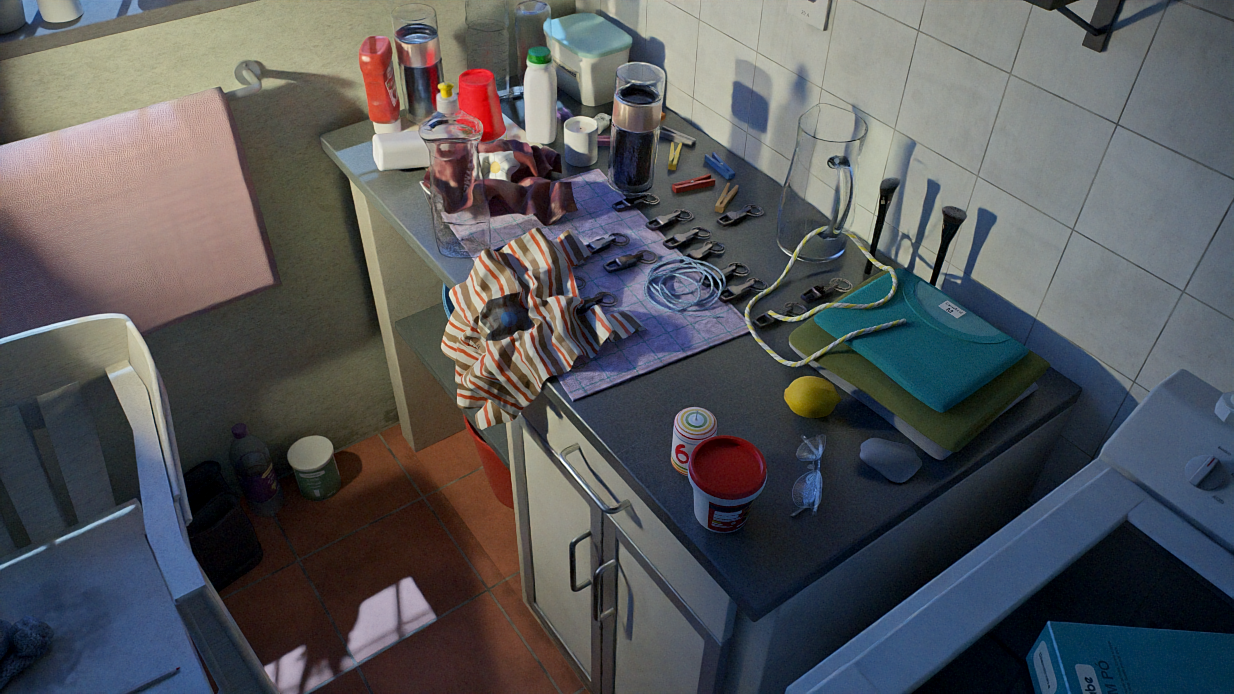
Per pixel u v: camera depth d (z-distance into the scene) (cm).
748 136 165.8
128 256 157.6
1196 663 81.1
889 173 142.0
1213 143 101.9
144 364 145.7
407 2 172.9
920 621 90.5
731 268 143.7
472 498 218.4
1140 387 120.9
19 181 141.2
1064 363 129.2
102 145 146.0
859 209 150.2
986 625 90.3
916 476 115.8
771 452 118.3
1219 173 102.6
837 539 108.7
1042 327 129.9
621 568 138.1
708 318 136.2
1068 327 126.4
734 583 104.3
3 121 144.9
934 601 92.1
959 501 123.3
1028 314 131.0
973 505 128.1
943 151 132.1
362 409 224.8
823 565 106.4
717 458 106.7
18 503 147.5
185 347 186.5
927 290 131.1
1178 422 103.2
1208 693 79.1
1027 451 128.7
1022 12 114.1
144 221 155.9
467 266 144.8
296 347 202.7
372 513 214.8
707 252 146.5
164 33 151.3
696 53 168.7
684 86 175.4
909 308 128.1
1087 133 113.3
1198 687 79.5
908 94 133.2
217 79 160.4
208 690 132.5
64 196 145.7
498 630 193.7
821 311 131.0
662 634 134.8
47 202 144.7
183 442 199.3
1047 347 130.5
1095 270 119.7
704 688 128.4
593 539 141.6
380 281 192.3
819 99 148.0
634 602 139.2
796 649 118.0
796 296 140.8
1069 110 114.1
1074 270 122.2
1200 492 100.4
